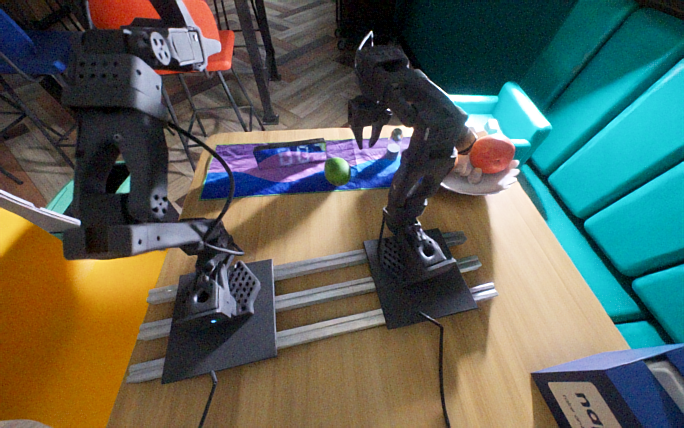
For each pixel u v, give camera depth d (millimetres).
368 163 592
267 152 534
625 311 687
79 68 190
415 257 352
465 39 1610
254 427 311
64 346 592
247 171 567
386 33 2584
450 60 1803
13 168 1549
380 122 413
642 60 656
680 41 590
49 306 597
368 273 433
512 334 382
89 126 194
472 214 513
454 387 341
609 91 728
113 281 697
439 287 395
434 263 343
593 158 774
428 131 243
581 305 410
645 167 657
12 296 542
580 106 806
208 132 1802
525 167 1014
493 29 1359
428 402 330
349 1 2810
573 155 835
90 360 593
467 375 349
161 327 360
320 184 550
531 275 439
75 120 1844
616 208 721
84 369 581
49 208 828
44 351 567
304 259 446
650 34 639
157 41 207
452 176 560
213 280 325
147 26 253
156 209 199
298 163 581
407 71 307
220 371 345
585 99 791
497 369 354
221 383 337
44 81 1480
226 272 377
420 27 2242
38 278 586
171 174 1553
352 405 327
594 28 761
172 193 1465
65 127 1794
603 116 746
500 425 318
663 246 628
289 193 533
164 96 1175
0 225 533
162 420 313
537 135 807
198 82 2203
